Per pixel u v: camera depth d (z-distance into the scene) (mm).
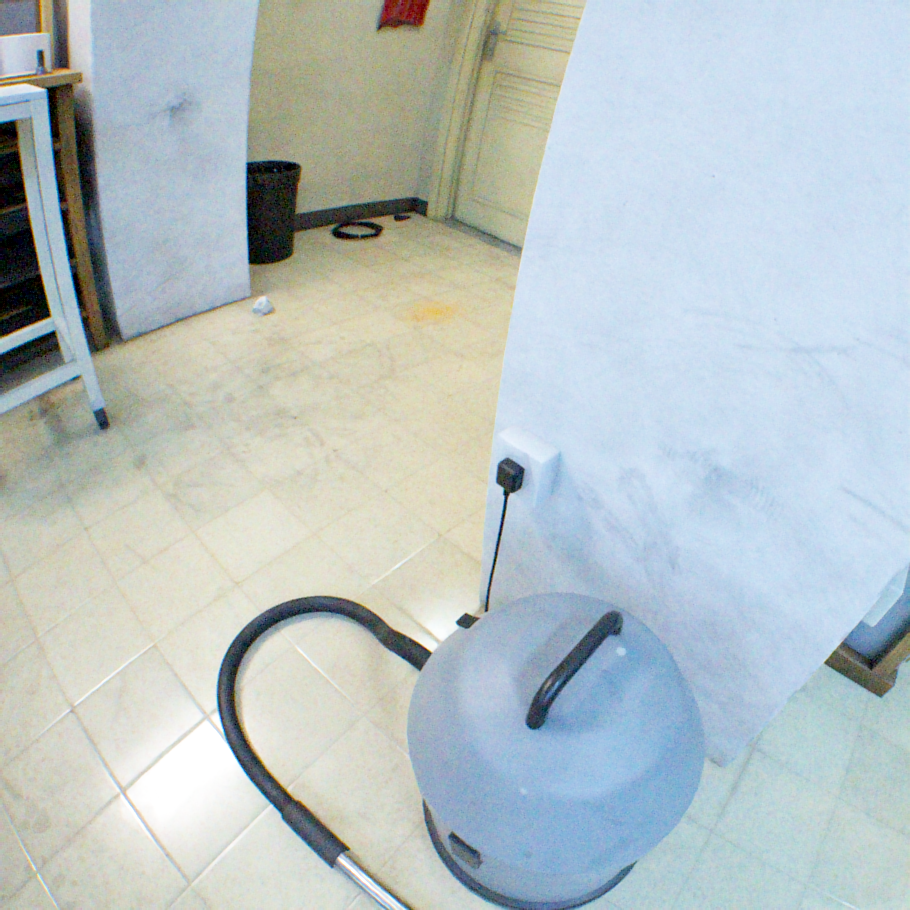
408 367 1511
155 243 1054
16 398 643
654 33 410
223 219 1227
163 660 690
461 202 2492
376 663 876
